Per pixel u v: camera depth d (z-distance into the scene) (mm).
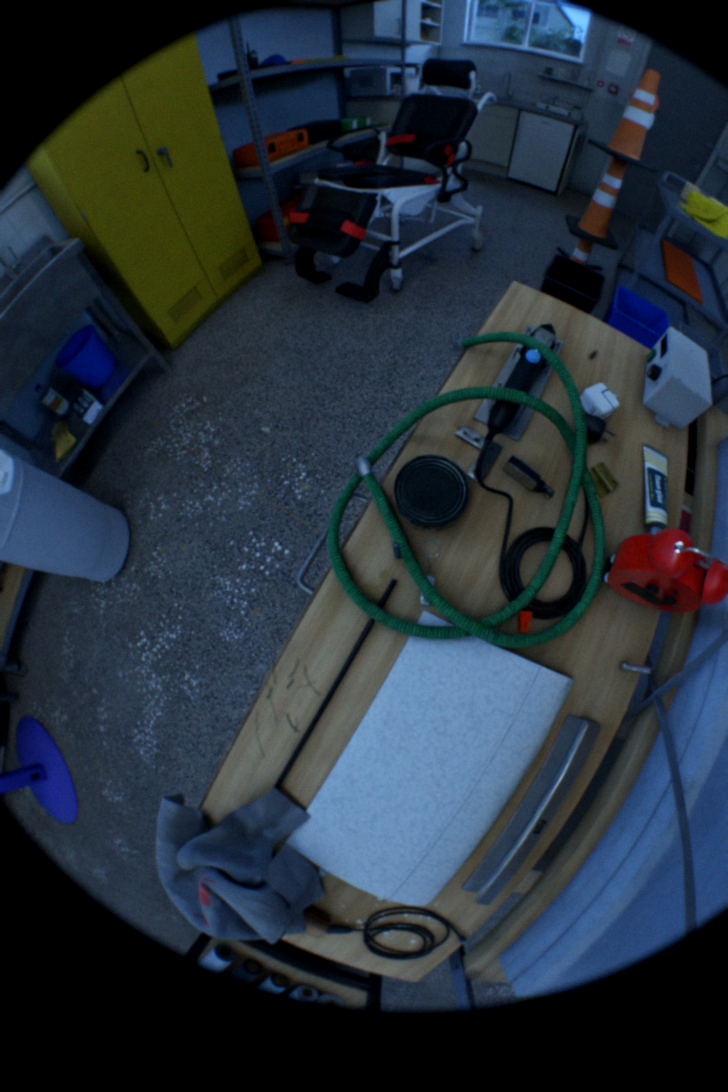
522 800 267
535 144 1928
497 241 1833
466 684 304
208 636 971
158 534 1085
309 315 1493
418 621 340
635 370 484
